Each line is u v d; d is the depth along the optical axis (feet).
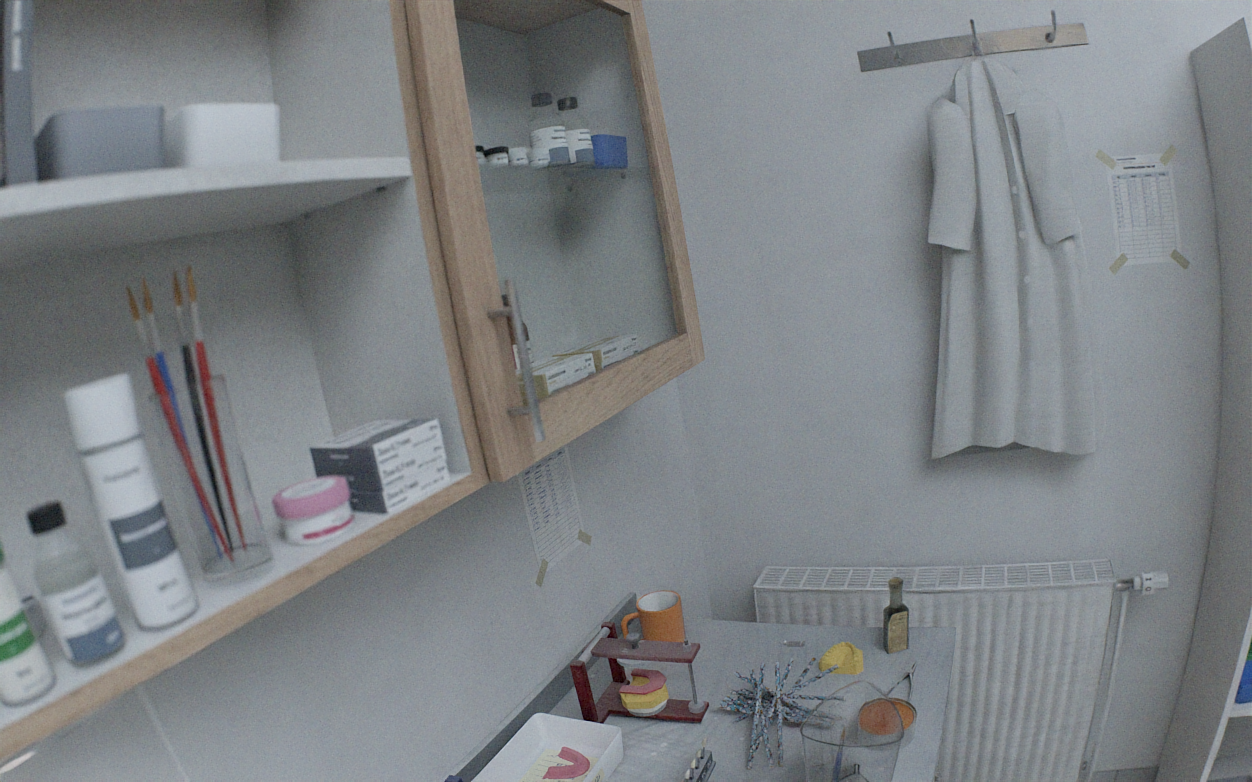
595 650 3.340
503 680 3.320
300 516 1.700
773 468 5.134
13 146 0.988
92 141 1.161
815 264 4.643
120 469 1.225
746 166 4.694
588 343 3.408
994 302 3.826
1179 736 3.627
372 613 2.648
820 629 3.864
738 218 4.814
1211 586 3.476
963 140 3.679
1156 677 3.971
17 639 0.946
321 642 2.401
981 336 3.966
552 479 3.843
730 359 5.093
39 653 1.000
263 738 2.086
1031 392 3.894
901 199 4.265
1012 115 3.555
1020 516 4.330
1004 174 3.692
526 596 3.556
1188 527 3.716
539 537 3.696
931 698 2.980
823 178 4.472
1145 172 3.435
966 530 4.541
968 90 3.639
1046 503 4.222
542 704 3.483
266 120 1.587
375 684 2.603
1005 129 3.598
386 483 1.918
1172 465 3.718
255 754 2.040
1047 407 3.861
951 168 3.738
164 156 1.466
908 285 4.380
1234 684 2.821
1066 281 3.616
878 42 4.057
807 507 5.078
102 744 1.538
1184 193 3.331
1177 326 3.542
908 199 4.244
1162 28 3.115
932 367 4.426
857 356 4.655
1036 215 3.607
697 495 5.481
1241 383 3.065
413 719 2.755
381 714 2.603
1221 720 2.881
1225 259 3.168
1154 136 3.346
